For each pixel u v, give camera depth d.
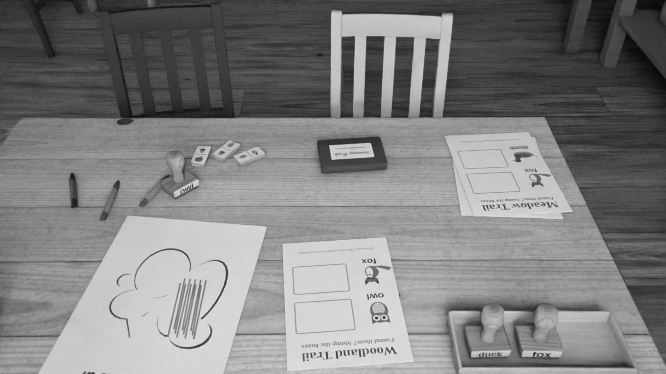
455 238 0.910
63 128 1.130
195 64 1.396
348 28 1.318
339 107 1.402
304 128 1.130
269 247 0.897
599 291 0.833
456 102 2.155
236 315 0.800
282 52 2.440
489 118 1.155
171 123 1.143
